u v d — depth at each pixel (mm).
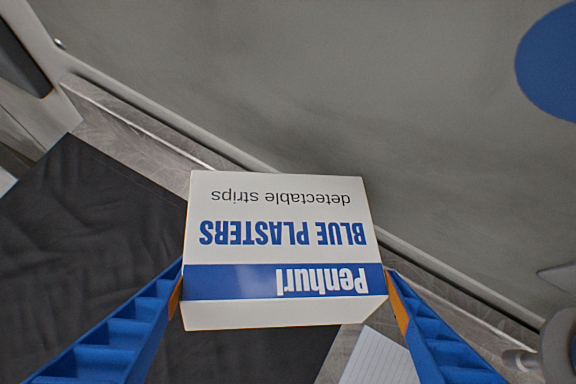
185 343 374
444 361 150
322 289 181
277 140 276
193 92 280
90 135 450
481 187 206
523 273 256
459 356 150
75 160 434
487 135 174
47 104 575
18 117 767
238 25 197
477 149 184
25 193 412
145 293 160
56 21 297
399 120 195
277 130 265
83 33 291
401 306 169
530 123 157
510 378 400
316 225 202
